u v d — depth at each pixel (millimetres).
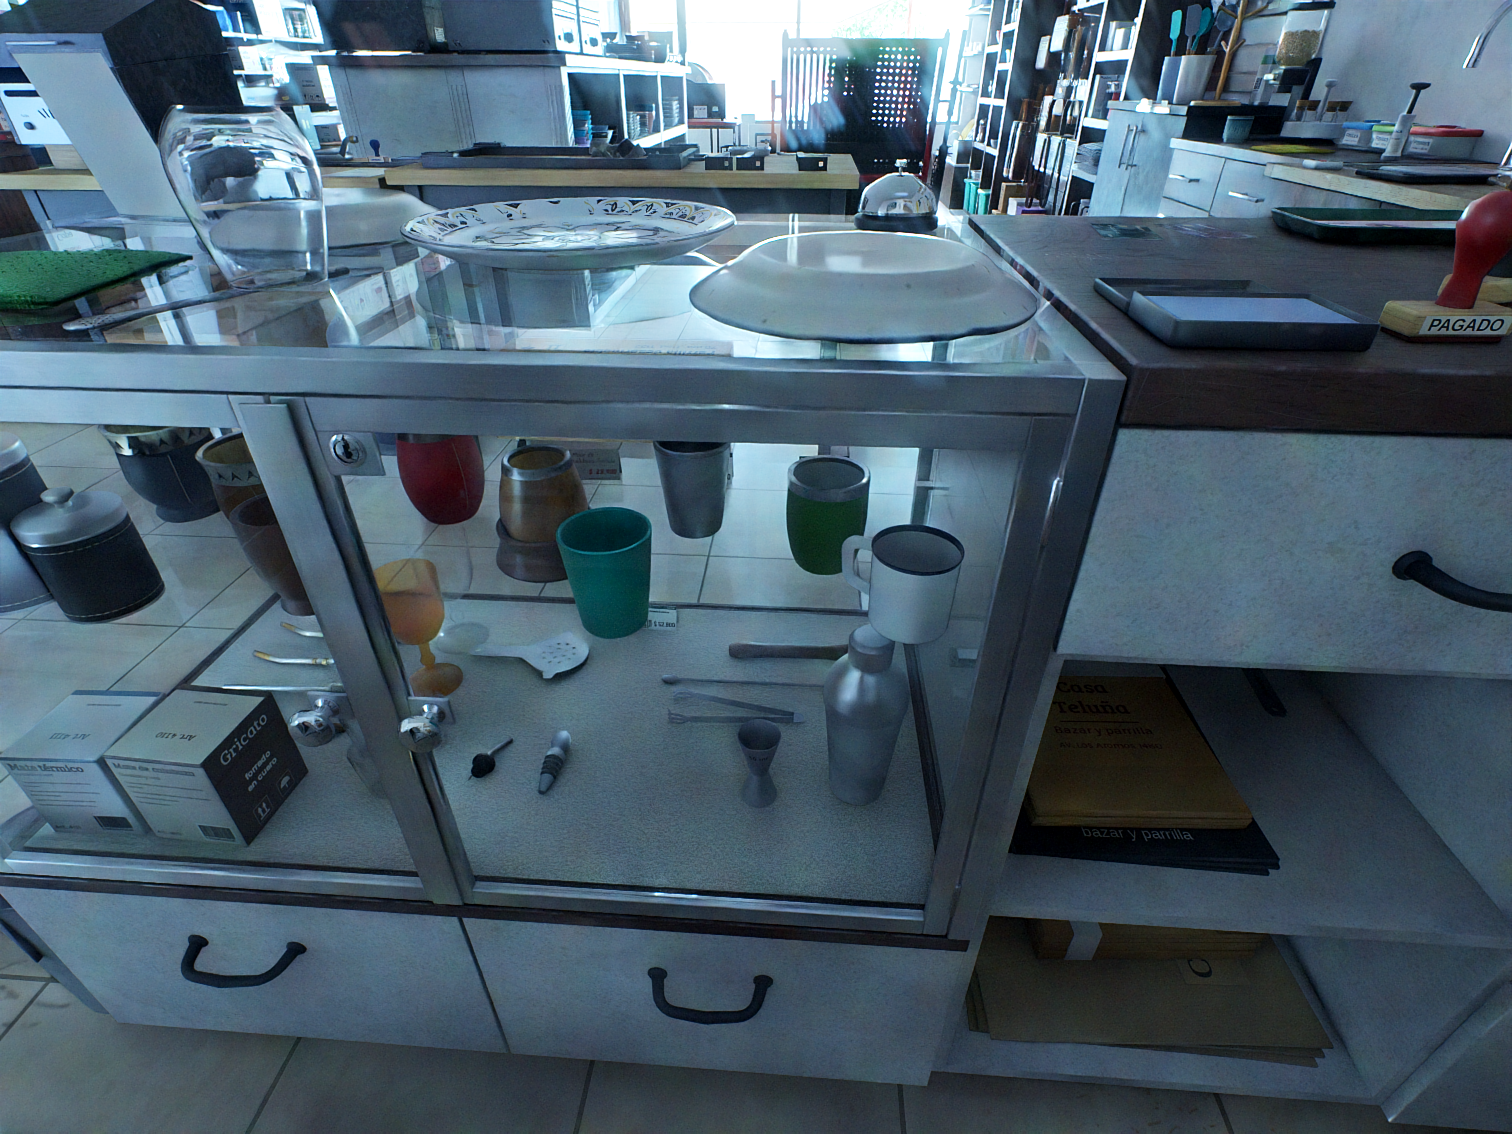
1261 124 2809
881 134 4088
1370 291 541
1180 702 925
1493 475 426
